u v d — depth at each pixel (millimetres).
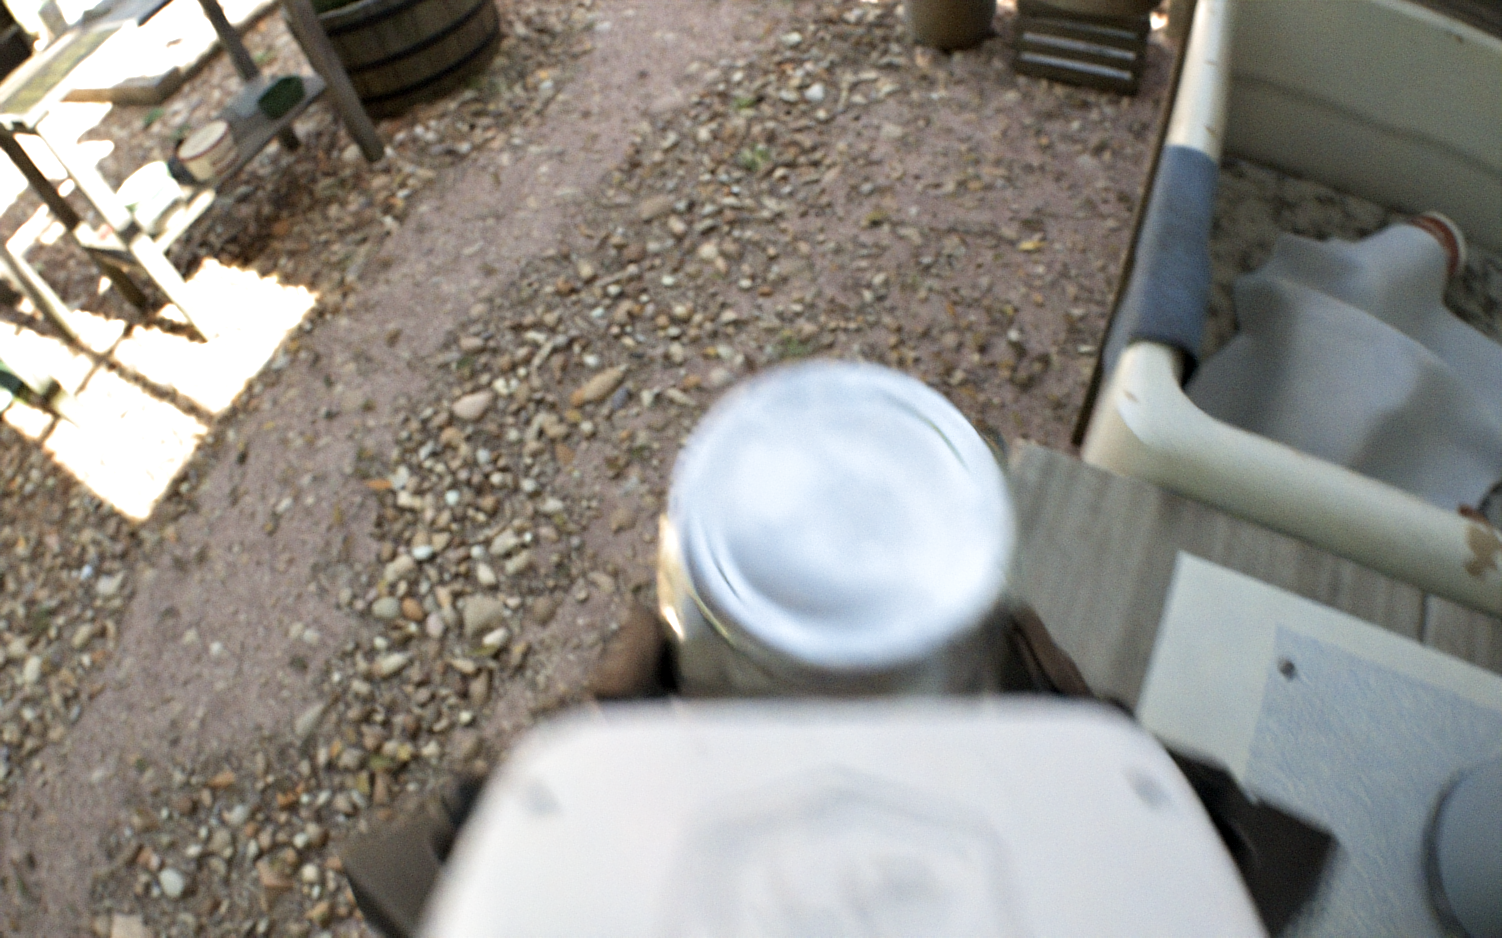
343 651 1369
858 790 104
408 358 1710
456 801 135
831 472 162
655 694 178
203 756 1300
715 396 1529
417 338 1742
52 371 2023
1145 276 384
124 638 1461
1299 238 621
